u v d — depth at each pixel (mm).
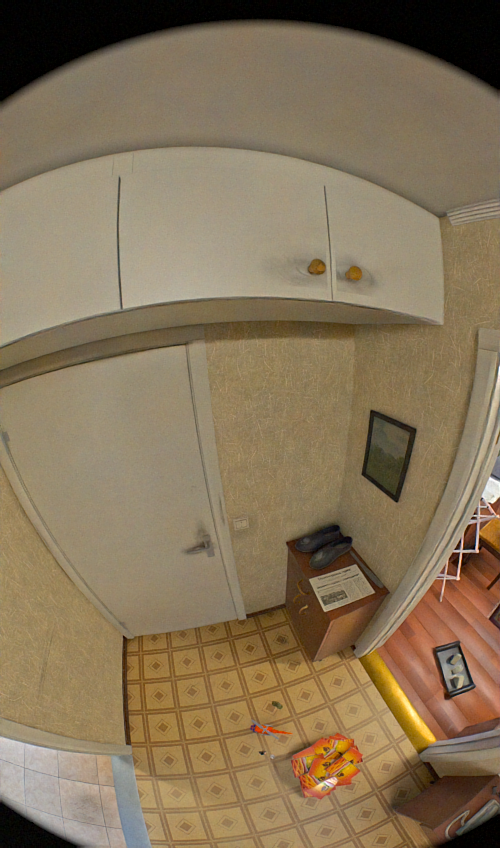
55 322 305
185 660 1371
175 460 1016
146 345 780
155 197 260
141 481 1006
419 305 499
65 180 183
